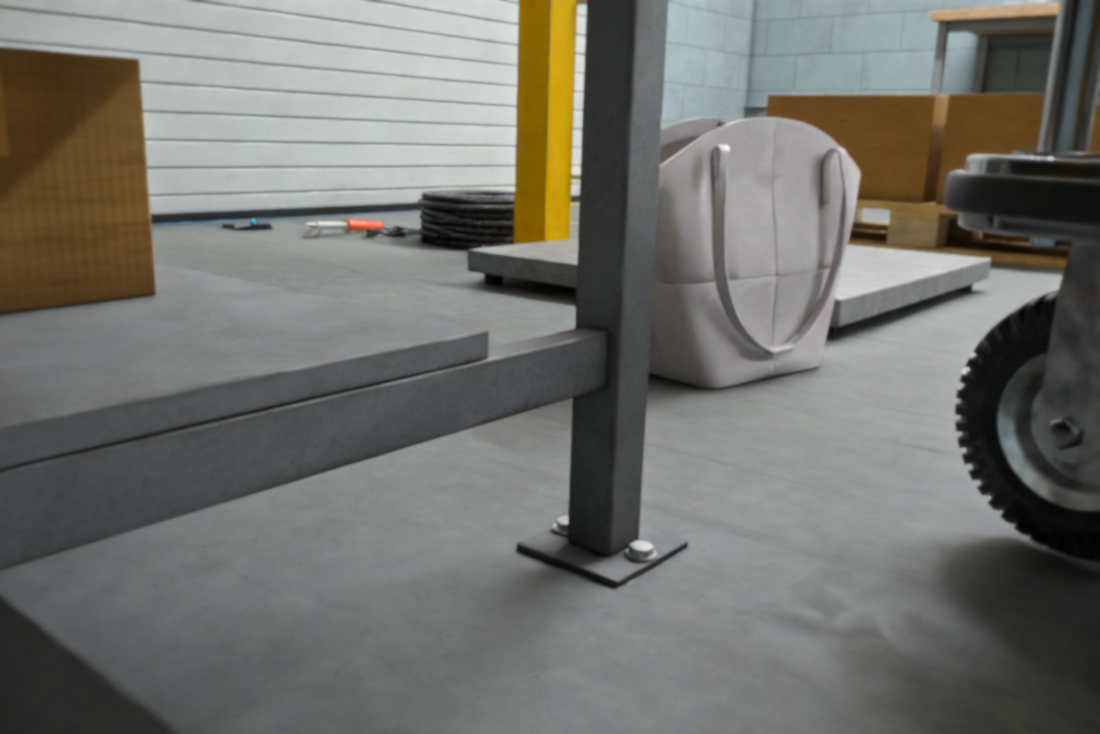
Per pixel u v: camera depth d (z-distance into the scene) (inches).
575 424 26.84
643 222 25.29
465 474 33.73
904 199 107.91
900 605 25.03
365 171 138.56
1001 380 28.37
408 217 135.76
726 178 43.44
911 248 107.13
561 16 85.54
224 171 121.23
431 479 33.14
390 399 19.79
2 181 21.26
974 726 19.87
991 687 21.33
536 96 86.89
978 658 22.53
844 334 60.78
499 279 76.79
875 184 109.55
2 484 14.08
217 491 16.95
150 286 24.61
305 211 131.13
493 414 22.41
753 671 21.69
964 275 75.78
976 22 166.23
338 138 133.89
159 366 17.52
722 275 44.39
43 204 22.07
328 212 134.14
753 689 20.98
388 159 141.47
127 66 23.17
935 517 31.07
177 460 16.23
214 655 21.70
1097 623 24.38
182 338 19.88
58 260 22.56
